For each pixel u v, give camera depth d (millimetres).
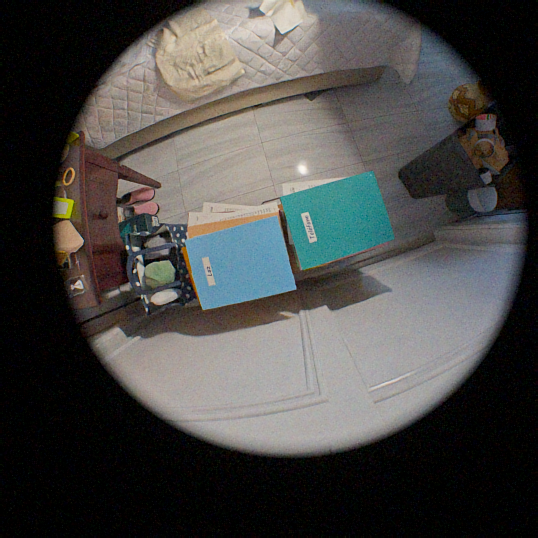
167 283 592
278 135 1068
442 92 1103
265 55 672
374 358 330
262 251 533
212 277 527
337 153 1059
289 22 542
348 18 566
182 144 1067
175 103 775
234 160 1056
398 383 248
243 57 652
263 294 523
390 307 504
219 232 538
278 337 465
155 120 822
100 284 499
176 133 1074
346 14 555
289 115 1079
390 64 857
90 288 441
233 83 782
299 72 819
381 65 882
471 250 659
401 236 1019
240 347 454
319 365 311
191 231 557
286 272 528
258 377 322
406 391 229
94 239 513
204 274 528
